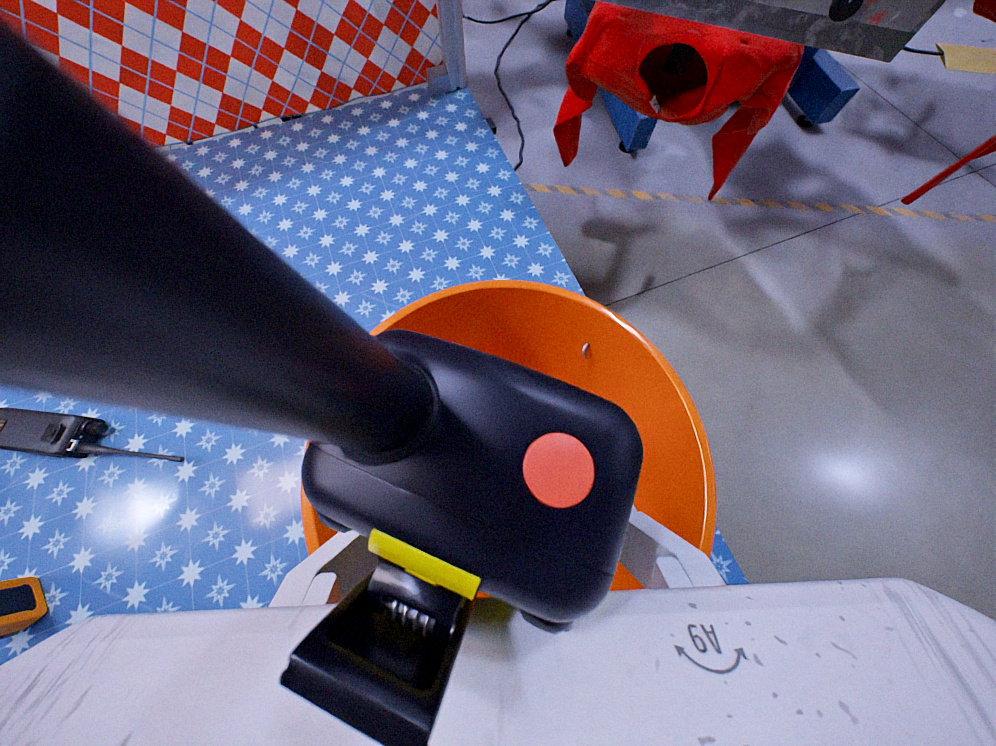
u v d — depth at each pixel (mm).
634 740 55
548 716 58
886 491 1219
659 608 73
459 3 661
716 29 719
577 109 1057
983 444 1275
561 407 59
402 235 640
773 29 585
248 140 740
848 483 1231
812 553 1151
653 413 270
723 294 1524
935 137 1873
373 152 722
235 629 73
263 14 613
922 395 1346
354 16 660
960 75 2065
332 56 702
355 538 104
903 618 69
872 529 1176
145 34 586
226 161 717
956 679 60
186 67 639
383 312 580
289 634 72
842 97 1724
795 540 1166
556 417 58
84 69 600
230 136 745
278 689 63
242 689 64
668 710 58
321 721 59
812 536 1170
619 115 1797
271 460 493
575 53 812
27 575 443
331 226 650
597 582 53
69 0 529
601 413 59
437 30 729
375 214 660
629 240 1639
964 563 1136
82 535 460
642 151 1858
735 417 1322
